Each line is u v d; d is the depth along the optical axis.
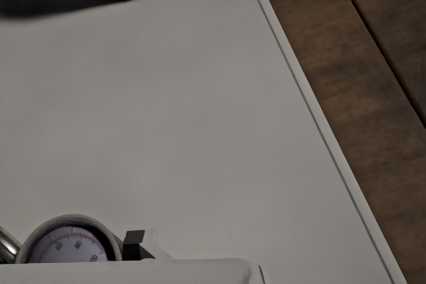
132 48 0.333
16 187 0.312
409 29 0.296
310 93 0.292
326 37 0.306
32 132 0.326
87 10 0.355
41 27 0.358
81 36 0.347
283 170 0.278
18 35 0.360
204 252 0.270
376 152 0.273
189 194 0.285
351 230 0.258
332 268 0.253
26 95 0.338
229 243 0.269
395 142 0.273
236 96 0.302
